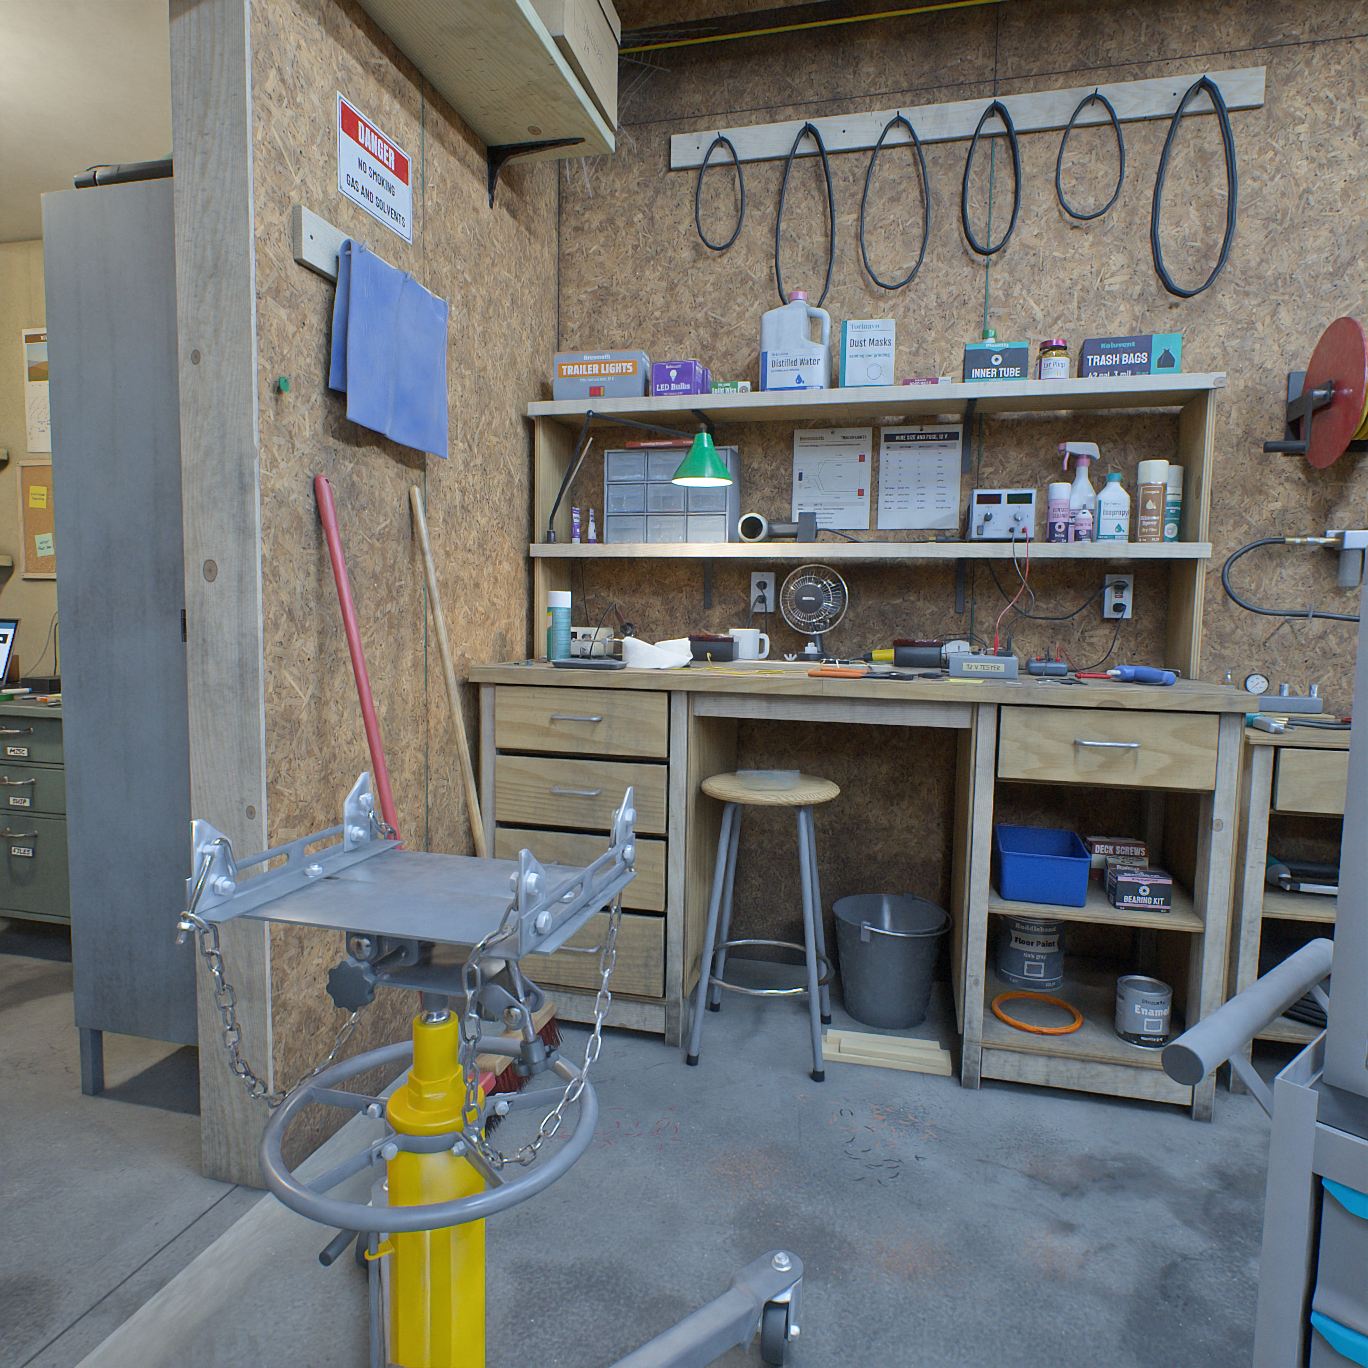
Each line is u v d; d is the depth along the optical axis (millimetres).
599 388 2462
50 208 1738
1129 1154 1749
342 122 1672
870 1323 1321
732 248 2546
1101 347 2148
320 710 1678
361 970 784
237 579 1512
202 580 1530
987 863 1932
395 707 1922
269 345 1510
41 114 2327
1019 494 2158
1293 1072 588
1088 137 2300
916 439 2457
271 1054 1582
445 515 2096
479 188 2194
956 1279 1411
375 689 1848
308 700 1643
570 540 2723
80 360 1748
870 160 2436
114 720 1794
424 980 891
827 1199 1600
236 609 1517
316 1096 983
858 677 1965
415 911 857
